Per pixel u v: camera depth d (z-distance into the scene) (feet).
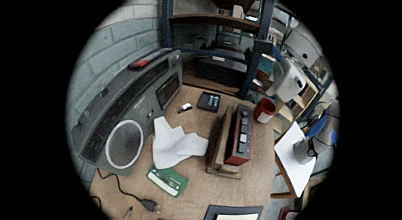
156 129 0.858
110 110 0.402
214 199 0.618
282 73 0.477
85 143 0.221
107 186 0.470
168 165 0.707
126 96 0.511
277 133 4.298
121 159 0.536
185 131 1.010
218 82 1.870
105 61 0.538
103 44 0.399
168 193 0.601
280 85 0.446
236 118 0.766
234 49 2.474
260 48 0.506
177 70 1.066
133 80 0.526
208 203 0.593
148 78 0.669
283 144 1.296
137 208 0.447
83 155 0.190
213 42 3.493
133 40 0.768
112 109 0.417
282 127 4.563
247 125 0.692
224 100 1.325
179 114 1.134
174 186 0.647
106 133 0.390
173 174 0.705
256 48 0.526
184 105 1.162
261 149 0.919
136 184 0.606
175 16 0.819
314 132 2.642
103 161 0.353
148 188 0.613
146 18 0.700
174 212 0.508
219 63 1.602
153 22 0.866
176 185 0.654
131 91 0.543
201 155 0.848
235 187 0.686
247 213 0.486
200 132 1.015
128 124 0.589
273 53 0.505
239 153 0.562
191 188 0.675
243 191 0.655
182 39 1.906
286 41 0.359
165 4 0.626
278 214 1.625
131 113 0.606
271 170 0.760
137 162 0.746
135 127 0.677
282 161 1.105
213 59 1.711
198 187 0.686
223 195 0.641
